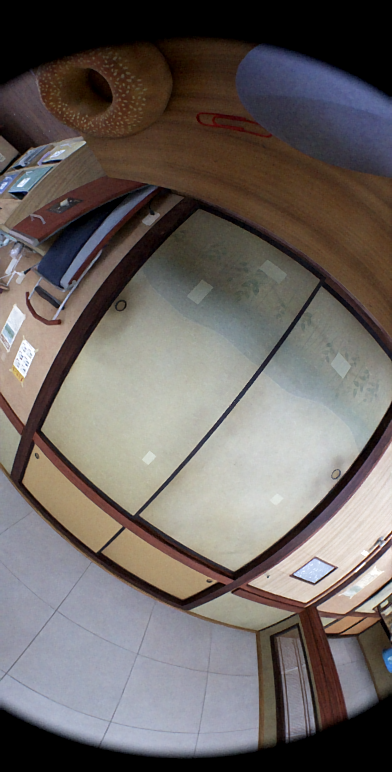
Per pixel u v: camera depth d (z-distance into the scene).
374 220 0.050
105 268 0.956
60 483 1.118
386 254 0.063
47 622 0.486
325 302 0.850
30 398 1.090
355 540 0.858
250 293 0.876
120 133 0.050
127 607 0.906
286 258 0.828
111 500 1.065
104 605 0.831
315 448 0.916
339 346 0.859
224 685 0.392
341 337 0.852
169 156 0.086
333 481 0.909
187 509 1.039
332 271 0.115
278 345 0.877
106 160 0.106
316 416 0.906
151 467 1.009
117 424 1.018
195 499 1.027
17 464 1.152
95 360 1.010
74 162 0.475
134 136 0.068
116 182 0.606
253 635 0.972
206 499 1.018
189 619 1.010
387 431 0.785
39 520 1.119
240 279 0.876
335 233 0.082
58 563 0.926
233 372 0.918
